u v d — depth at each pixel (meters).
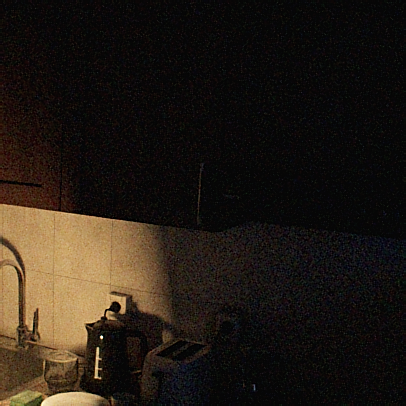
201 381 2.192
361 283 2.207
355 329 2.229
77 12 2.129
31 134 2.252
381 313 2.190
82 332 2.647
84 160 2.180
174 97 2.038
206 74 1.983
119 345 2.313
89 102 2.152
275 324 2.336
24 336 2.651
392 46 1.778
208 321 2.432
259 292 2.347
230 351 2.411
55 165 2.216
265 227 2.315
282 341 2.332
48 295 2.692
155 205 2.089
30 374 2.613
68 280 2.646
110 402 2.245
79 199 2.193
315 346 2.288
